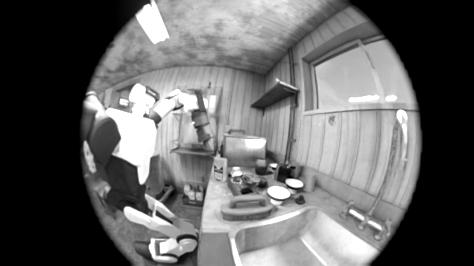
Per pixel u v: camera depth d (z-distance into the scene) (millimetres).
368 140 222
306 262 129
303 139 691
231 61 1129
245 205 276
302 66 636
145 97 192
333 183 378
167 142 1174
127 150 118
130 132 126
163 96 1055
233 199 255
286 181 477
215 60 1078
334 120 428
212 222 218
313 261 121
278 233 258
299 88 722
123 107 982
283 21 374
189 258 264
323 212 250
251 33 593
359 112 263
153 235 326
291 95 785
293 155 792
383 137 138
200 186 1310
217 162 494
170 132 1175
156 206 270
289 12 250
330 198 333
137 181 162
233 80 1351
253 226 225
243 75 1374
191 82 1171
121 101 851
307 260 138
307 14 206
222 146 766
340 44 253
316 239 206
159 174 846
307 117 653
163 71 955
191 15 228
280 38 612
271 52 876
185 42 580
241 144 745
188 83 1159
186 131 1023
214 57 1003
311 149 604
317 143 556
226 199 353
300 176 644
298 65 683
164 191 1052
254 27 505
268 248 248
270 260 181
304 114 672
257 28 516
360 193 205
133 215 106
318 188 452
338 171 378
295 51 683
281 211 299
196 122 419
